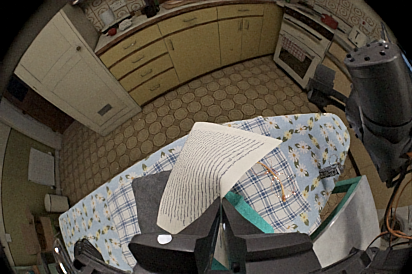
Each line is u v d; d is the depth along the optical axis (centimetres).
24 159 76.2
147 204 27.0
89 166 137.6
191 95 142.3
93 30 61.6
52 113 142.3
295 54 93.3
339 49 50.5
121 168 130.2
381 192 55.1
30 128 88.7
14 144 56.7
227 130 23.4
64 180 140.0
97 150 141.5
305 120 29.7
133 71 95.7
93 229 28.8
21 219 44.6
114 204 29.9
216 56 121.0
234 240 6.3
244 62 149.2
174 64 110.6
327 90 11.7
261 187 27.1
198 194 16.1
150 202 26.8
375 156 5.6
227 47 114.1
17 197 49.3
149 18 60.3
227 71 147.0
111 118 128.8
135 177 31.1
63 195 133.9
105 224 28.8
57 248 26.0
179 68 117.5
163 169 30.7
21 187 61.2
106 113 119.8
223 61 130.8
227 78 143.7
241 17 81.9
